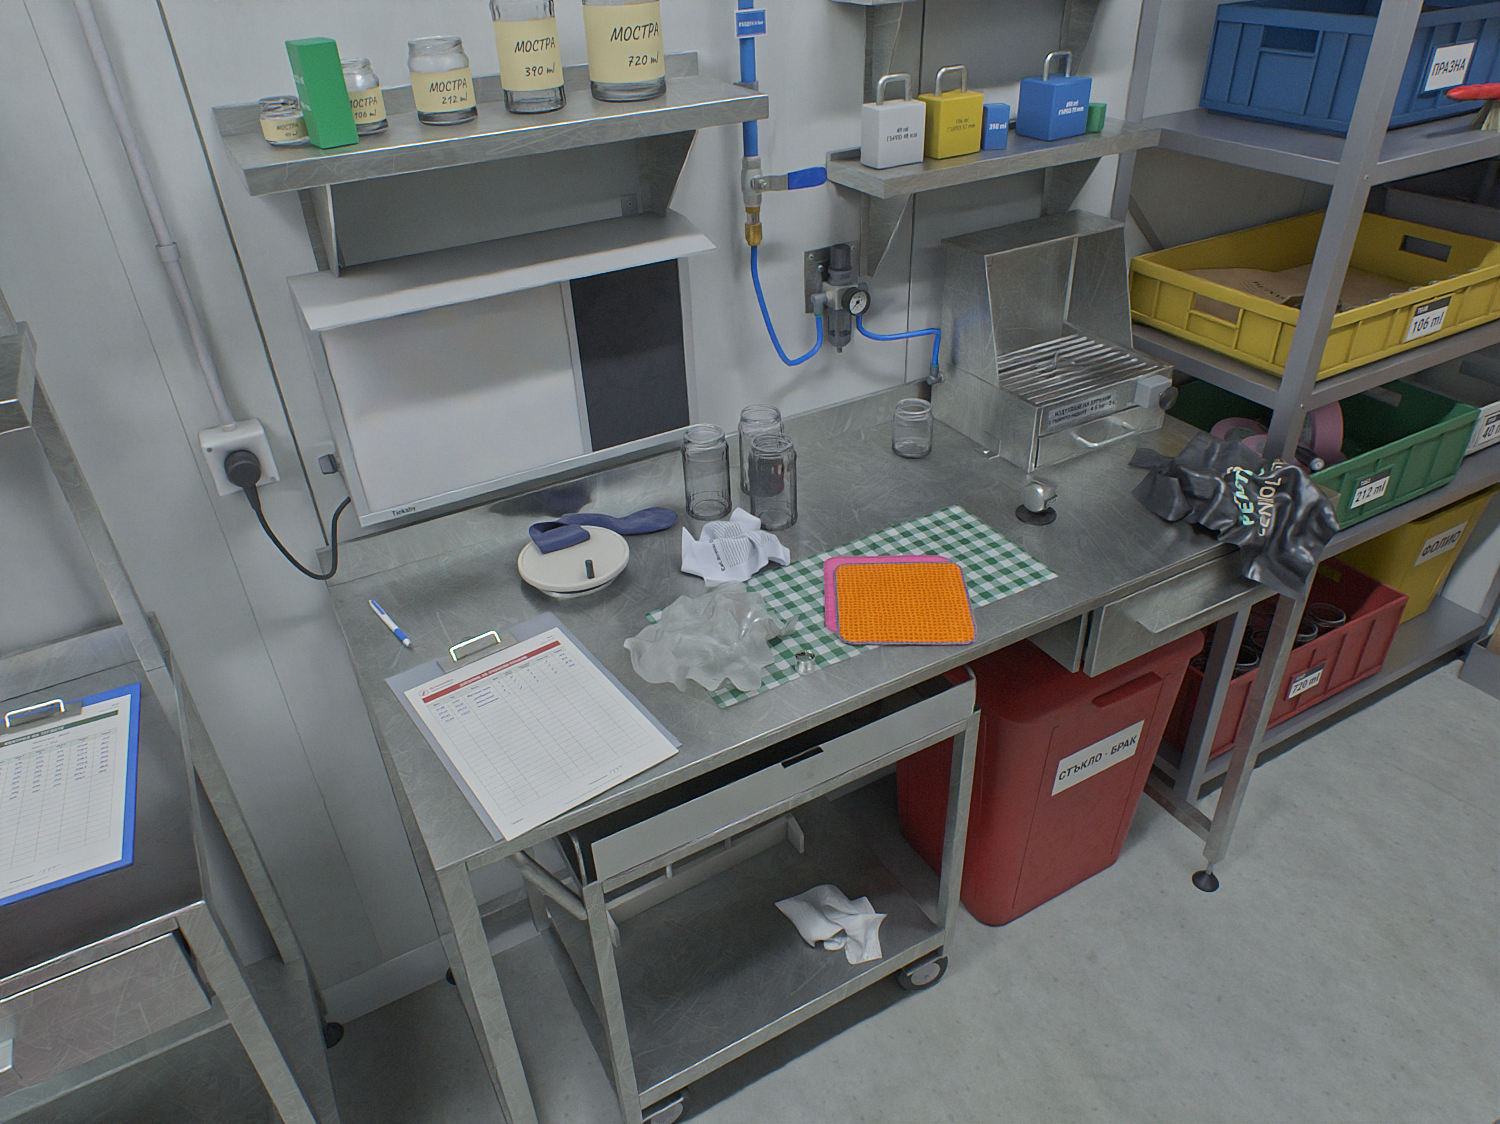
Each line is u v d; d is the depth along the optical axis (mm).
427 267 1284
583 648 1326
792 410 1748
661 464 1650
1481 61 1683
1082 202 1847
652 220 1415
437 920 1856
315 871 1715
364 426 1350
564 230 1391
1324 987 1875
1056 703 1665
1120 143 1626
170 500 1326
